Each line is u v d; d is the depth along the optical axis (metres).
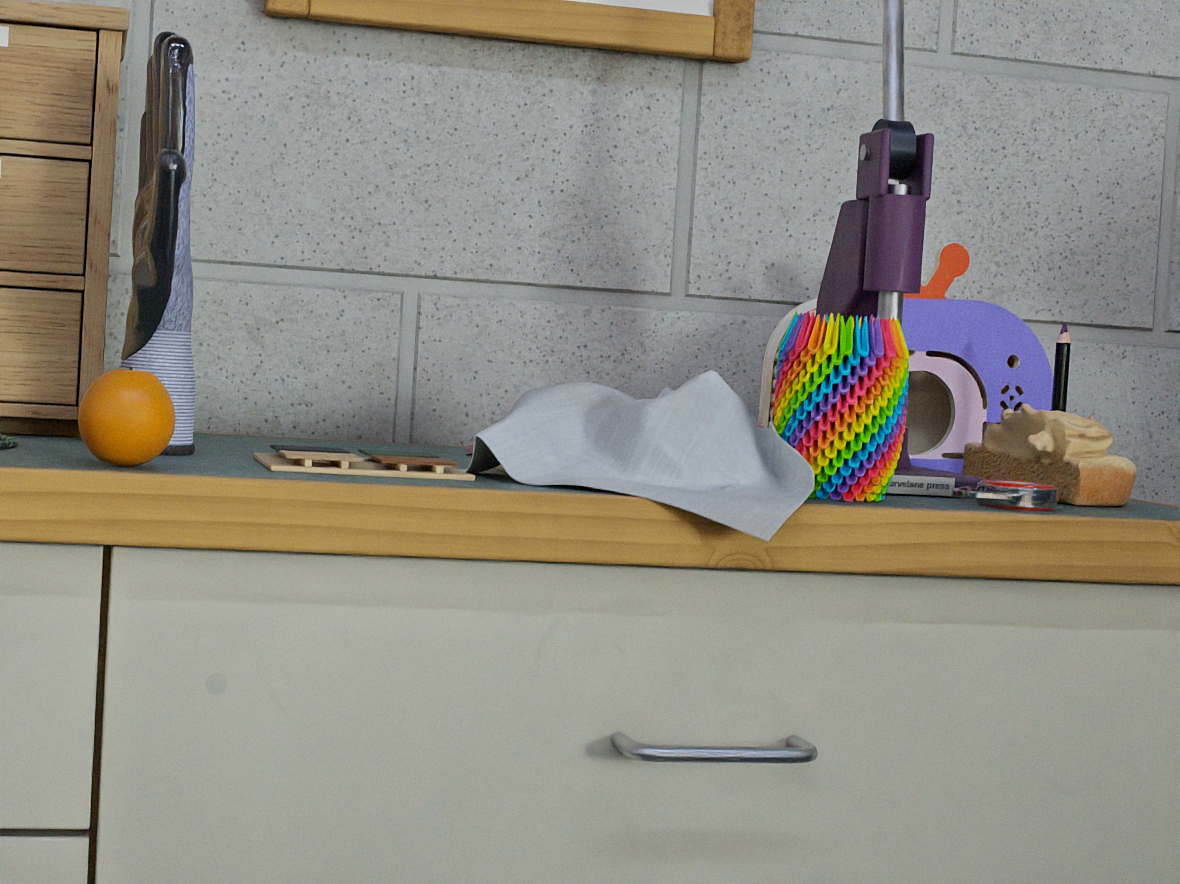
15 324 1.259
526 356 1.514
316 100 1.465
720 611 1.108
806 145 1.558
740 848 1.119
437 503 1.046
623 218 1.525
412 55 1.480
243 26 1.449
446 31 1.474
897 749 1.139
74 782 1.029
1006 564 1.127
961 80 1.586
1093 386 1.629
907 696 1.138
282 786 1.055
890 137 1.269
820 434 1.138
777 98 1.550
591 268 1.522
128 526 1.009
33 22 1.249
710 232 1.543
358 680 1.062
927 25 1.577
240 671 1.046
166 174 1.122
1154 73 1.627
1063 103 1.609
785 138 1.553
